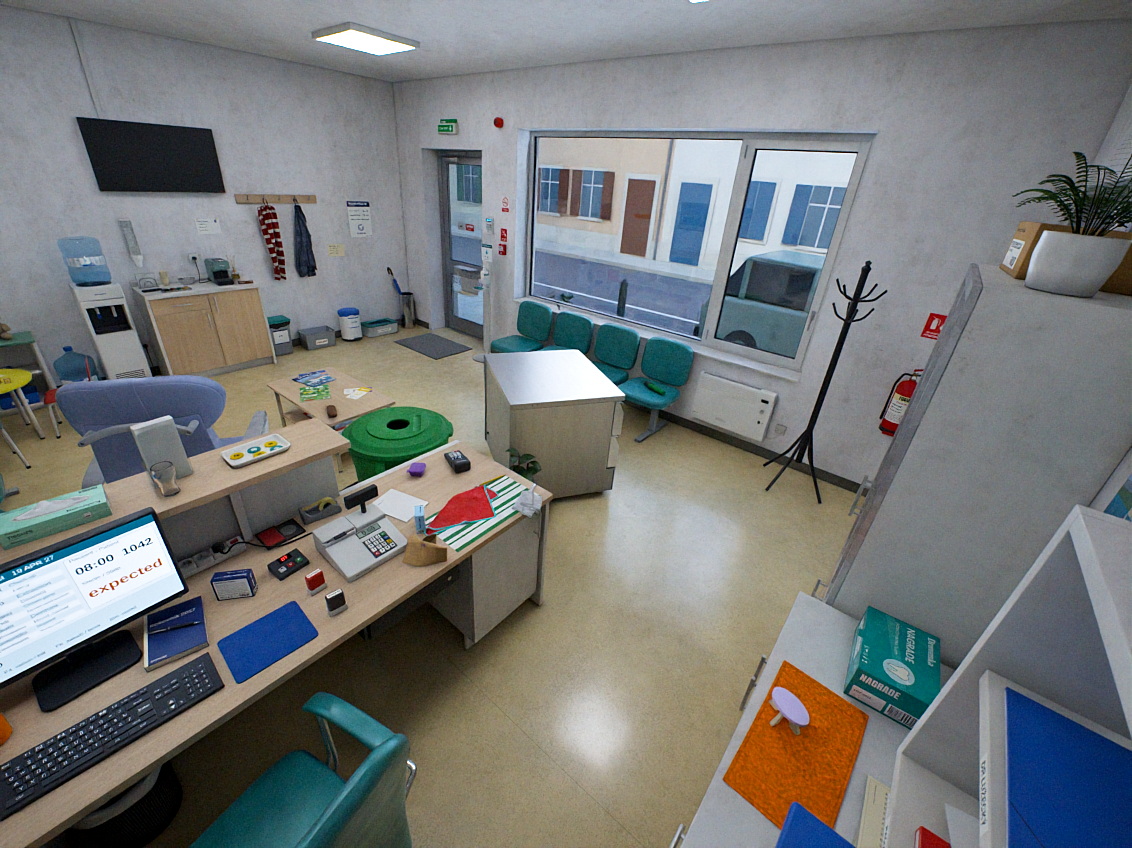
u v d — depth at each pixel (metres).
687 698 2.084
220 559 1.644
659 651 2.290
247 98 4.517
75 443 3.519
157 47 3.914
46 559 1.115
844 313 3.317
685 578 2.734
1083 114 2.326
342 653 2.162
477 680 2.094
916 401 1.416
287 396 3.520
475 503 2.039
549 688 2.084
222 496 1.486
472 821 1.627
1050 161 2.453
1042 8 2.147
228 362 4.786
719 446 4.179
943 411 1.141
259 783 1.310
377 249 6.101
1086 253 0.947
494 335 5.807
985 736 0.416
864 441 3.499
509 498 2.098
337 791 1.302
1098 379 0.949
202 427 2.165
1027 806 0.356
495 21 3.066
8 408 3.787
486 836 1.591
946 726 0.518
